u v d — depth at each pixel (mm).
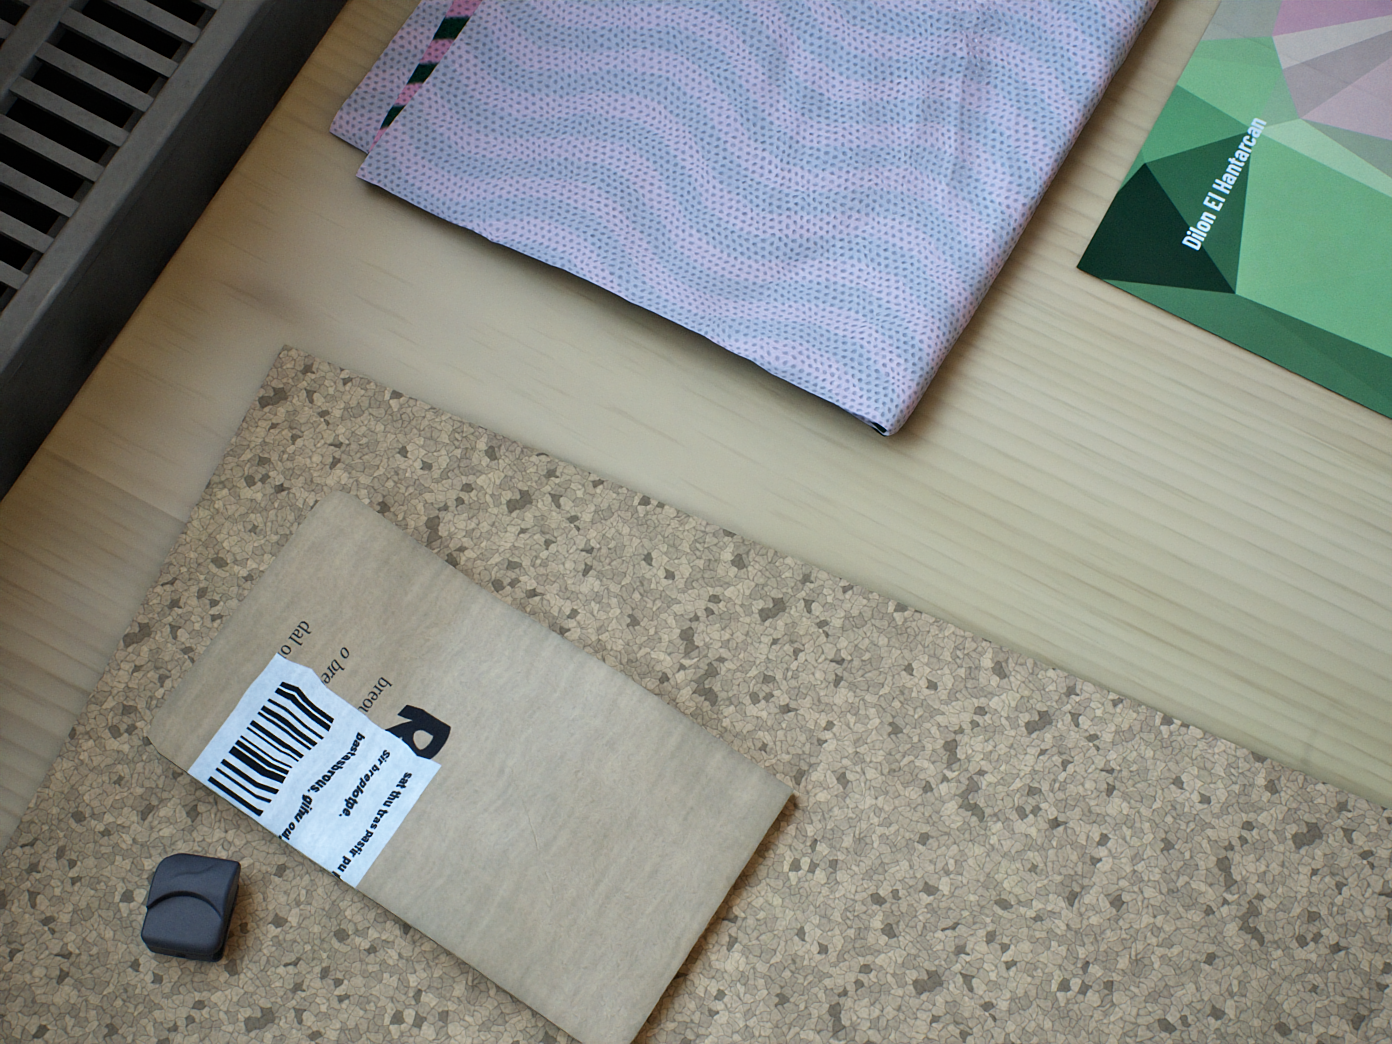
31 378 651
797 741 571
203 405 603
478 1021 548
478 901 549
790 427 602
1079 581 589
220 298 613
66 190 726
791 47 635
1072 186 626
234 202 622
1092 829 565
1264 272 617
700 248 613
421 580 576
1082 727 573
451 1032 547
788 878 560
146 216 668
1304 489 598
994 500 596
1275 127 632
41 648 581
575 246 608
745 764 564
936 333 601
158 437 600
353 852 555
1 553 589
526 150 623
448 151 621
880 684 576
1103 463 600
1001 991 551
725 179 621
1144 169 627
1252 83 636
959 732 572
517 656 571
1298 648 584
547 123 626
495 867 551
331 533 573
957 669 578
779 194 620
